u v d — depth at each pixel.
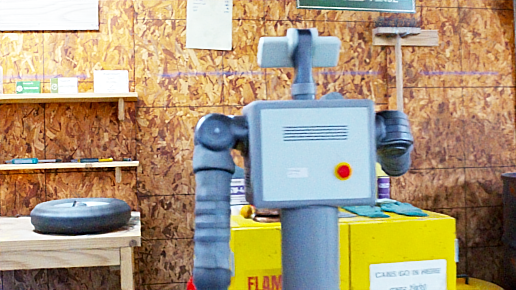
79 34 2.109
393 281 1.588
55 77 2.094
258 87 2.195
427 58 2.292
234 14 2.187
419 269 1.599
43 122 2.086
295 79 1.246
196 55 2.165
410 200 2.272
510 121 2.339
